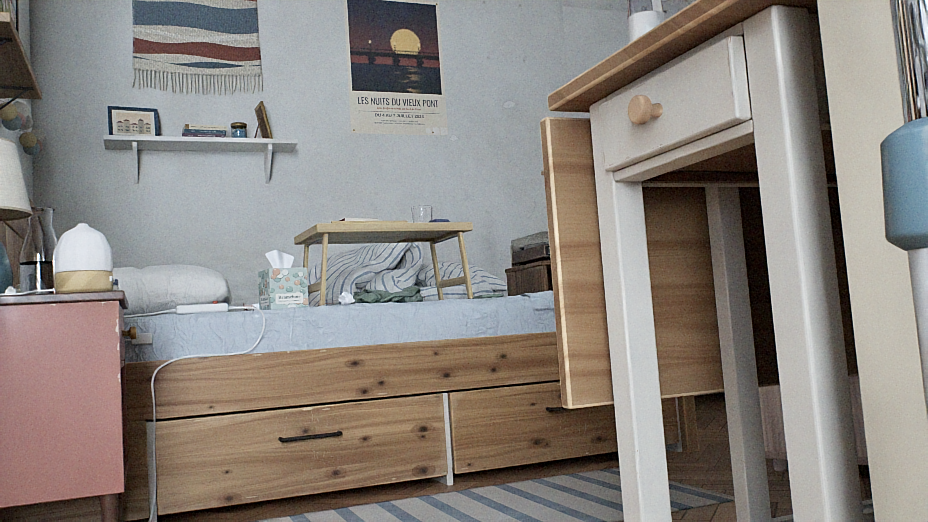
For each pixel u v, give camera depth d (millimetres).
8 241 2403
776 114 712
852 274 608
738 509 1050
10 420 1580
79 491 1611
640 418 940
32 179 3372
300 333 2272
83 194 3447
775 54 711
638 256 963
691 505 1897
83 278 1665
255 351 2222
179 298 2270
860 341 603
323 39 3910
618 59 872
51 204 3398
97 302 1660
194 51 3661
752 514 1033
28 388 1598
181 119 3628
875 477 594
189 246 3582
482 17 4239
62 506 1987
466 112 4146
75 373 1631
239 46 3742
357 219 2463
